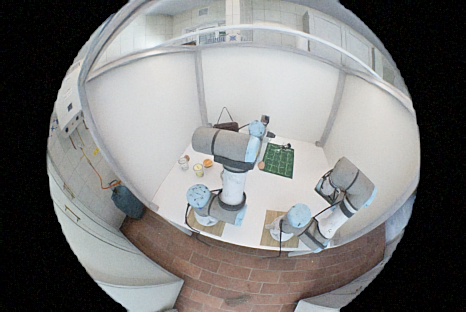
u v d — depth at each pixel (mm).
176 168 790
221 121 1095
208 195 421
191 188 439
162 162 687
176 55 523
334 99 646
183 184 700
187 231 990
